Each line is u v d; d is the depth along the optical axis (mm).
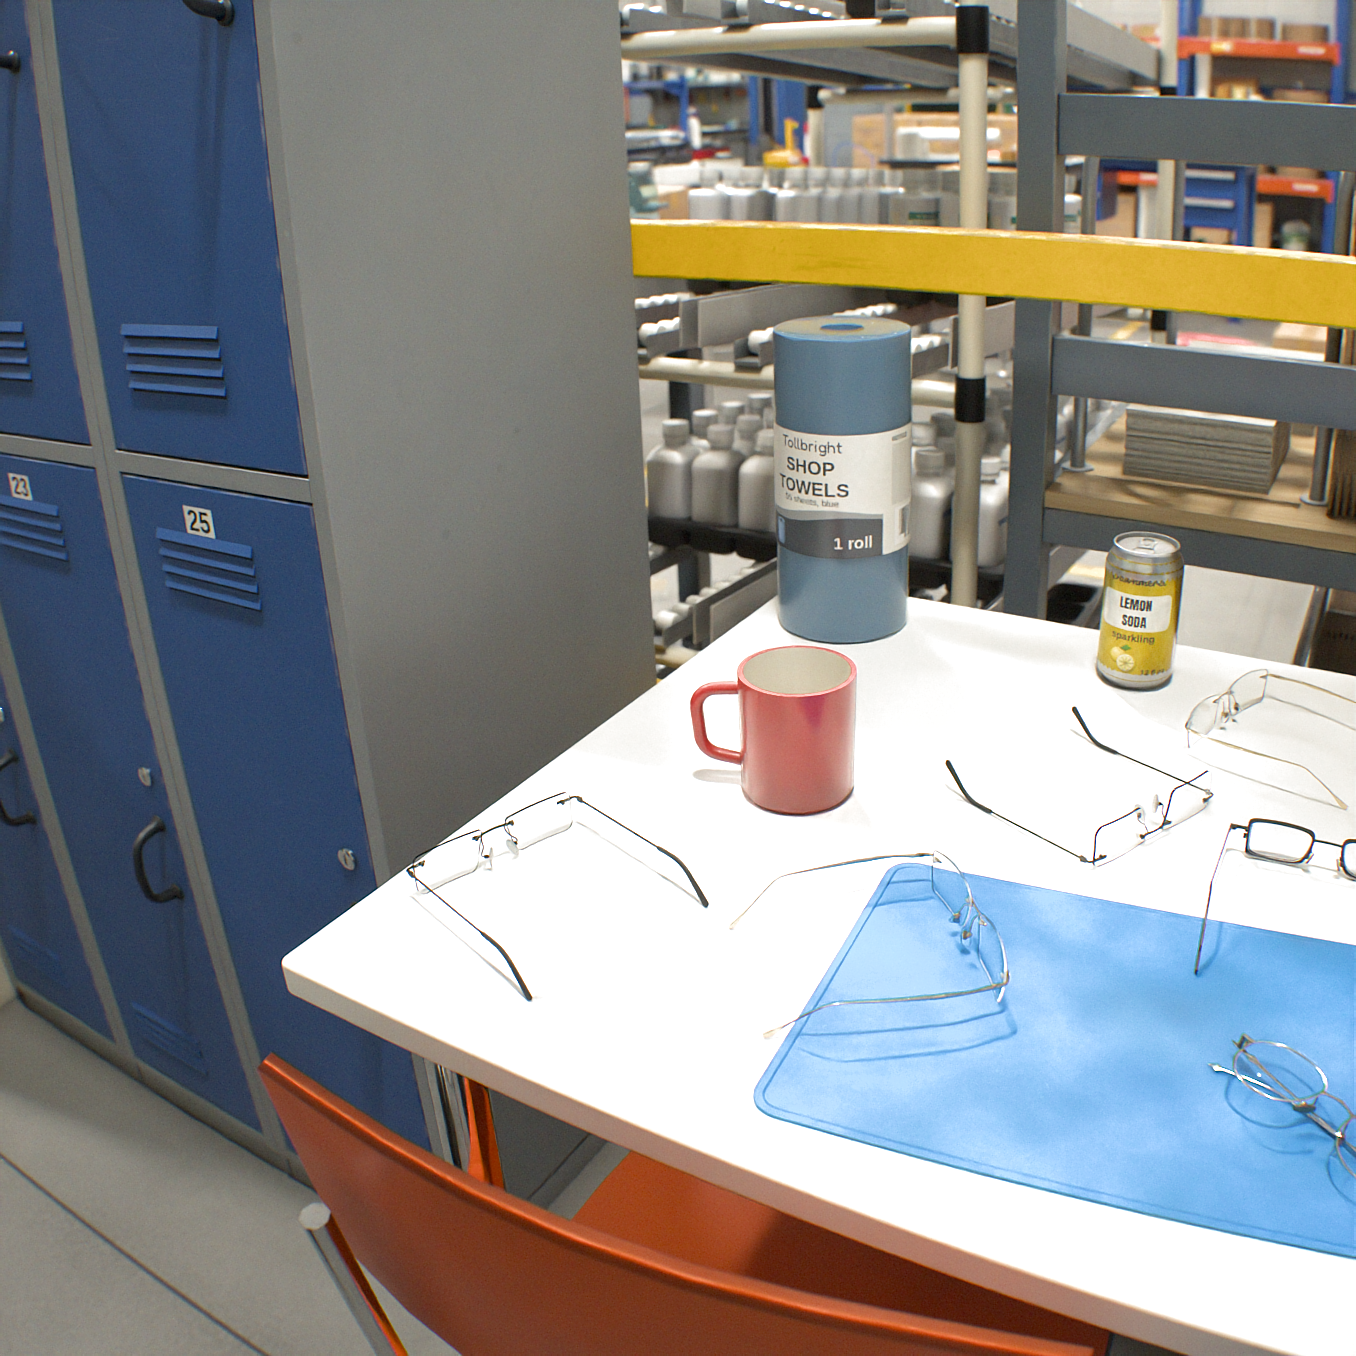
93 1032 1679
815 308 1712
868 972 735
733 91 11268
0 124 1064
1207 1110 607
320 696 1088
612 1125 645
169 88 928
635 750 1002
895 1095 639
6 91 1044
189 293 997
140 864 1310
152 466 1106
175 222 977
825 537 1127
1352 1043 638
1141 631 1022
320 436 973
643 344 1549
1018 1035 674
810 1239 889
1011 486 1319
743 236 1286
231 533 1075
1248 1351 480
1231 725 984
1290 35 8248
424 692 1132
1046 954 738
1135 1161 581
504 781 1257
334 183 934
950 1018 692
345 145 936
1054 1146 596
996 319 1429
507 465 1178
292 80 878
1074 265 1120
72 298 1088
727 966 750
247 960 1336
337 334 968
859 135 7930
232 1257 1392
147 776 1300
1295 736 960
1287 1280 504
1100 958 730
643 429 4819
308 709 1104
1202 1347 492
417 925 800
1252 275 1038
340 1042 1293
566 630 1305
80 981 1633
